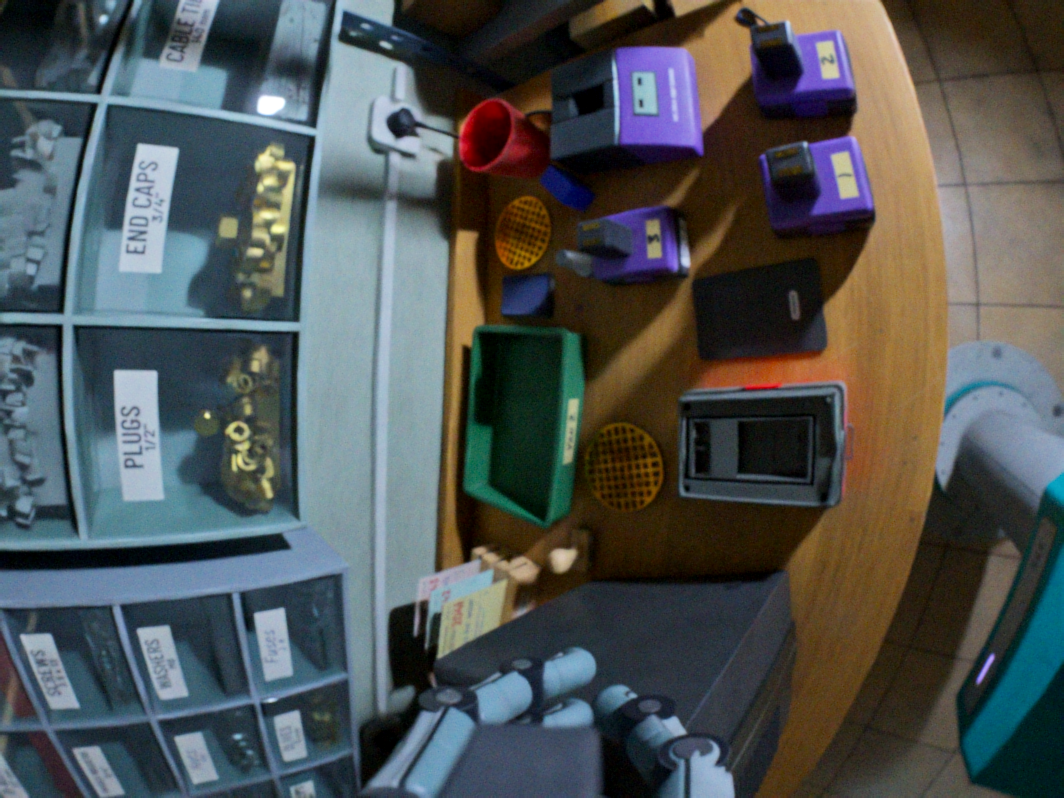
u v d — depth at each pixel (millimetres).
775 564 312
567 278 550
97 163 289
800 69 241
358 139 565
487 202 674
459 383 656
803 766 216
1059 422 292
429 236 642
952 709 349
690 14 365
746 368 360
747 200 351
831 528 272
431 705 81
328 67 379
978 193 462
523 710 91
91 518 303
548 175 508
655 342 448
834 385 253
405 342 627
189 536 328
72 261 266
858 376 266
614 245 397
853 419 267
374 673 607
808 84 246
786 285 322
